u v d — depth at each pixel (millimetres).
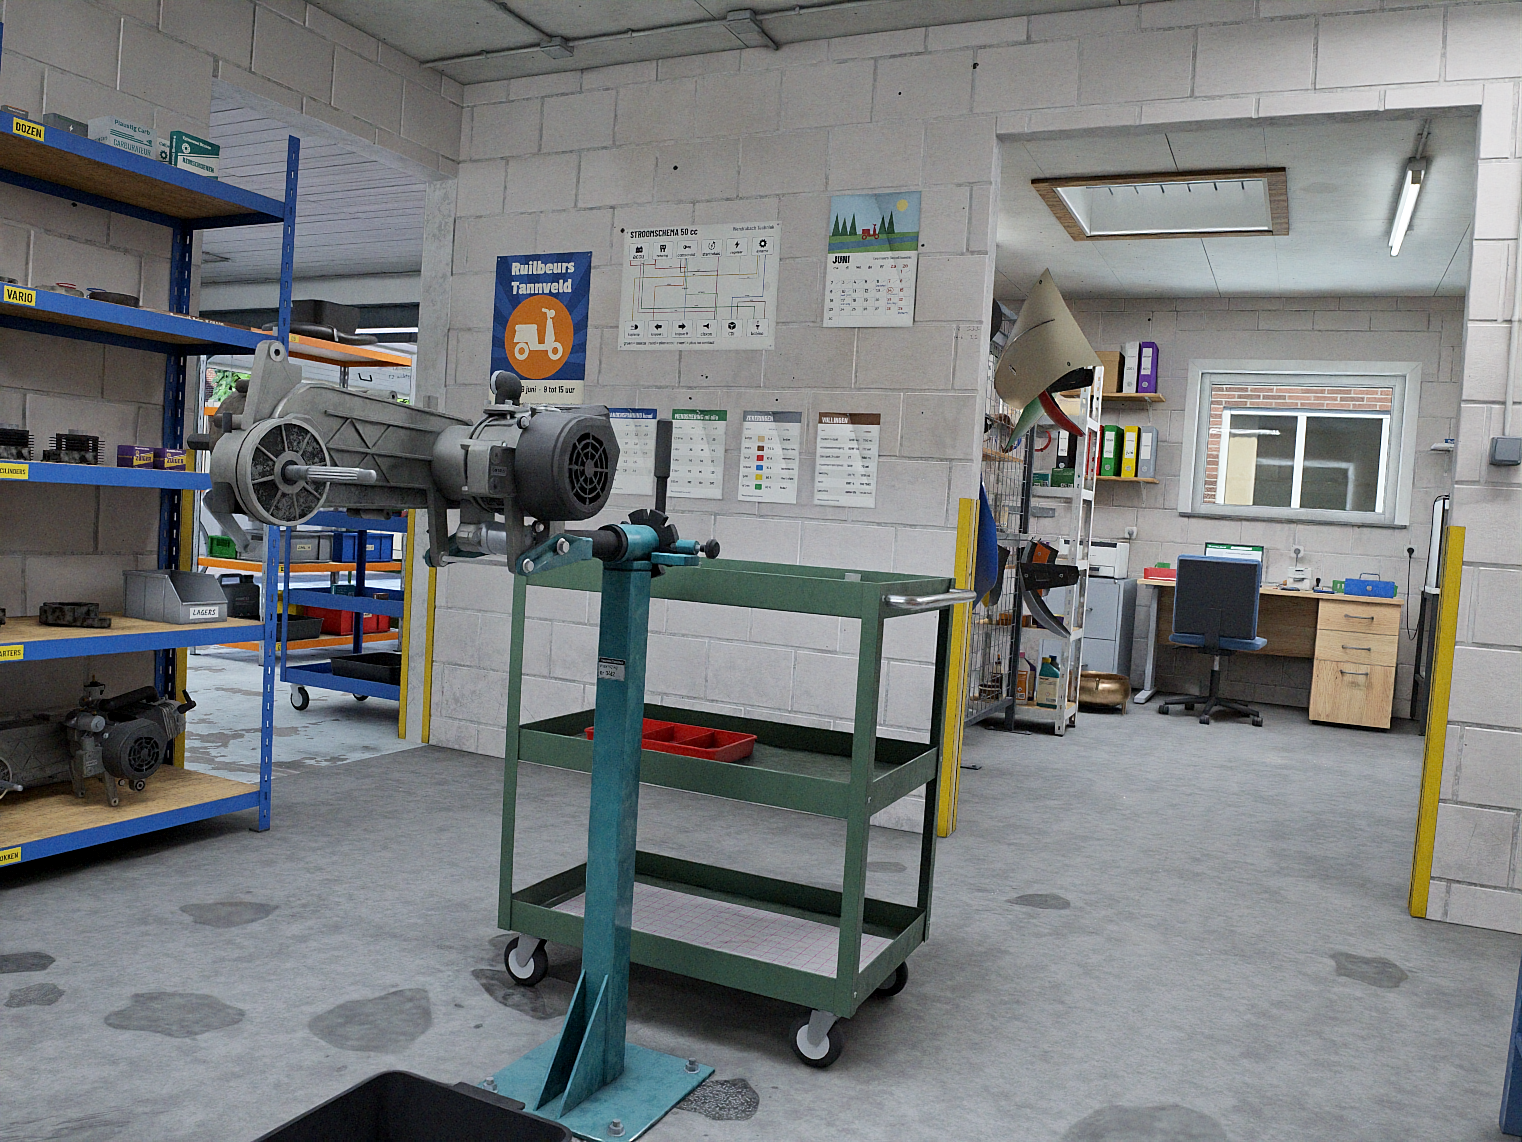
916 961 2551
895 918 2379
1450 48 2948
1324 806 4326
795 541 3778
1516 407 2911
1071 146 4566
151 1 3128
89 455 2699
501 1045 2025
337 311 6717
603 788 1869
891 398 3629
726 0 3451
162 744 2925
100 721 2858
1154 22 3264
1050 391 4828
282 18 3543
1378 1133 1877
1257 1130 1874
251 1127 1695
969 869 3271
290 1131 1517
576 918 2186
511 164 4223
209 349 3249
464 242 4322
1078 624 5813
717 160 3866
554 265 4147
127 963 2239
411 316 8221
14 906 2481
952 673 3562
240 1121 1709
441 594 4404
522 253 4210
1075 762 4907
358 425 1416
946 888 3085
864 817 1932
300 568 6240
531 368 4199
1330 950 2755
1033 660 7758
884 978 2122
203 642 2958
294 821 3299
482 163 4280
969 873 3232
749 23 3513
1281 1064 2124
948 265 3540
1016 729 5640
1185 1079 2048
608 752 1864
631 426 4024
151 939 2368
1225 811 4159
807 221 3734
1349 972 2614
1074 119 3368
